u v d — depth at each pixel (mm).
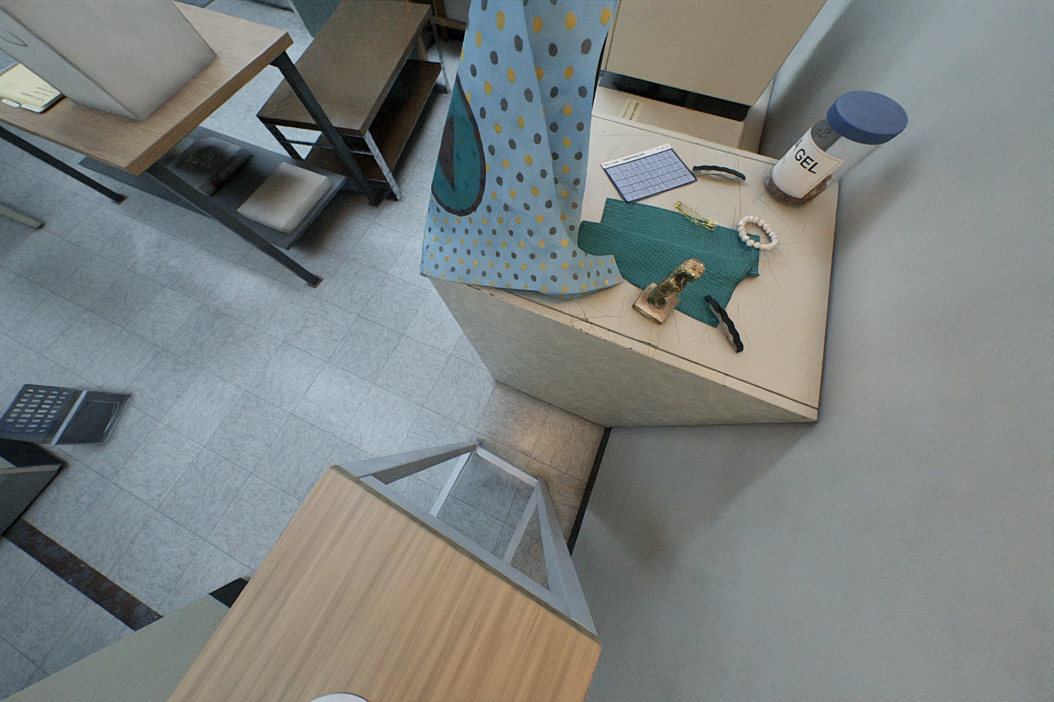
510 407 1335
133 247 1672
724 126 698
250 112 2058
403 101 1828
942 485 231
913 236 330
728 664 340
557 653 276
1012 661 174
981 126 307
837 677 246
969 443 226
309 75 1480
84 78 774
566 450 1269
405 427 1311
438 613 288
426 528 316
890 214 368
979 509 209
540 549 1146
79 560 1155
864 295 359
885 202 382
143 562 1150
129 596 1112
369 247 1649
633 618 551
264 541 1168
